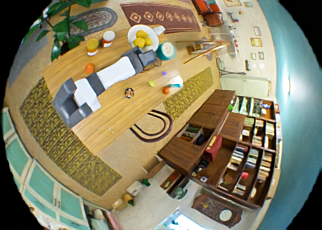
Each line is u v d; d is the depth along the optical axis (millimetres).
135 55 286
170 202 1426
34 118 486
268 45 1436
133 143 1608
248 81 2615
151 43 629
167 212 1271
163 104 1873
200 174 1674
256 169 1150
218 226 763
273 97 2235
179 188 1427
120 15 917
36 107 499
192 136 2235
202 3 1571
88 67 419
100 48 462
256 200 764
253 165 1110
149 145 1836
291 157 555
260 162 1065
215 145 1613
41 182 333
